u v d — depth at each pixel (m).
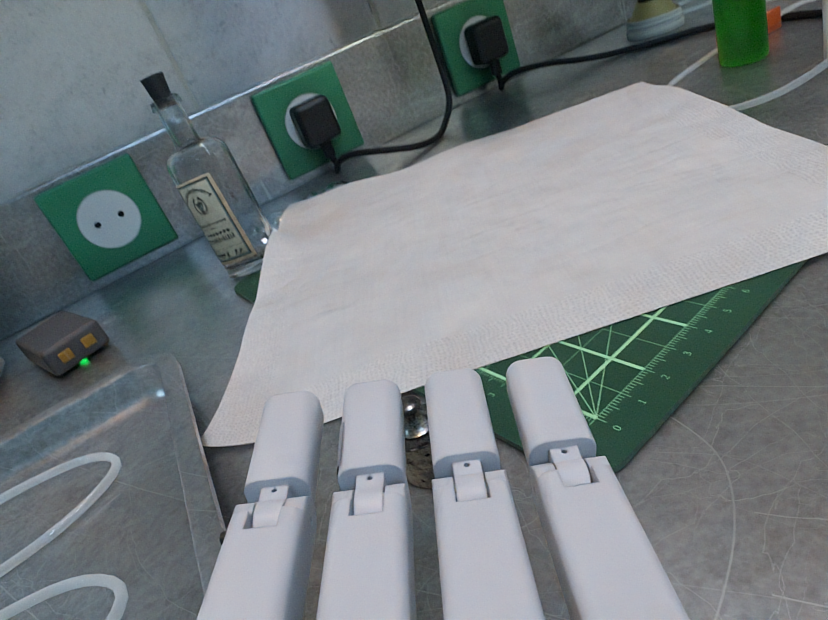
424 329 0.254
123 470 0.247
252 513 0.114
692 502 0.146
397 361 0.240
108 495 0.235
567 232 0.283
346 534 0.103
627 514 0.098
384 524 0.104
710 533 0.137
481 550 0.095
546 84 0.567
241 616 0.090
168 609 0.173
